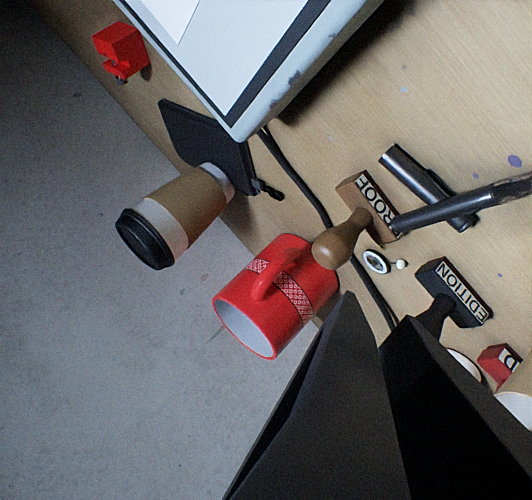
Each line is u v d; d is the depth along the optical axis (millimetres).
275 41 273
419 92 302
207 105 362
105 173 573
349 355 67
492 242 339
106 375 527
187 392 553
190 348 565
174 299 571
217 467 548
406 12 274
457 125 299
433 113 305
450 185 332
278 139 426
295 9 249
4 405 488
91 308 536
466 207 304
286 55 275
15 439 485
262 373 589
